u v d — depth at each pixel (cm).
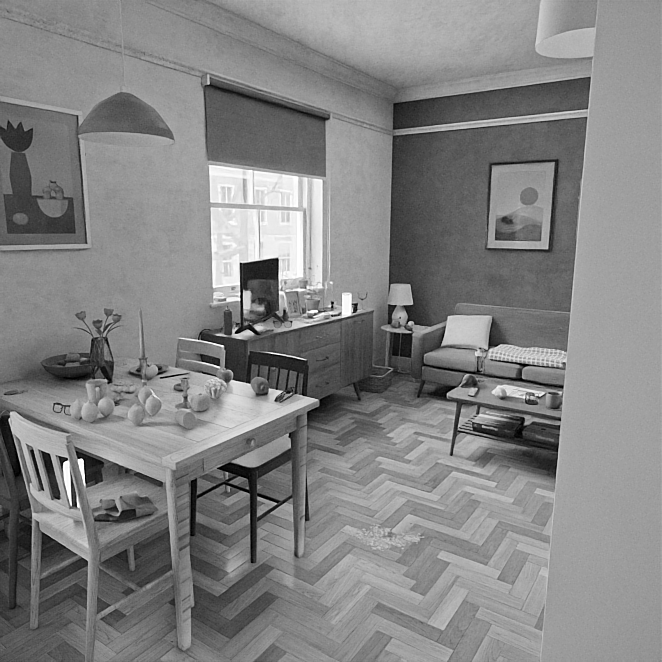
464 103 511.7
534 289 500.2
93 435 200.1
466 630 205.8
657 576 64.0
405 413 446.8
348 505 297.9
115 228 307.2
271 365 282.7
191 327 361.5
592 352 64.3
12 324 266.3
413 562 247.6
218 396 241.4
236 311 395.3
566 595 70.3
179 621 193.5
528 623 209.7
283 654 193.6
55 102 272.1
